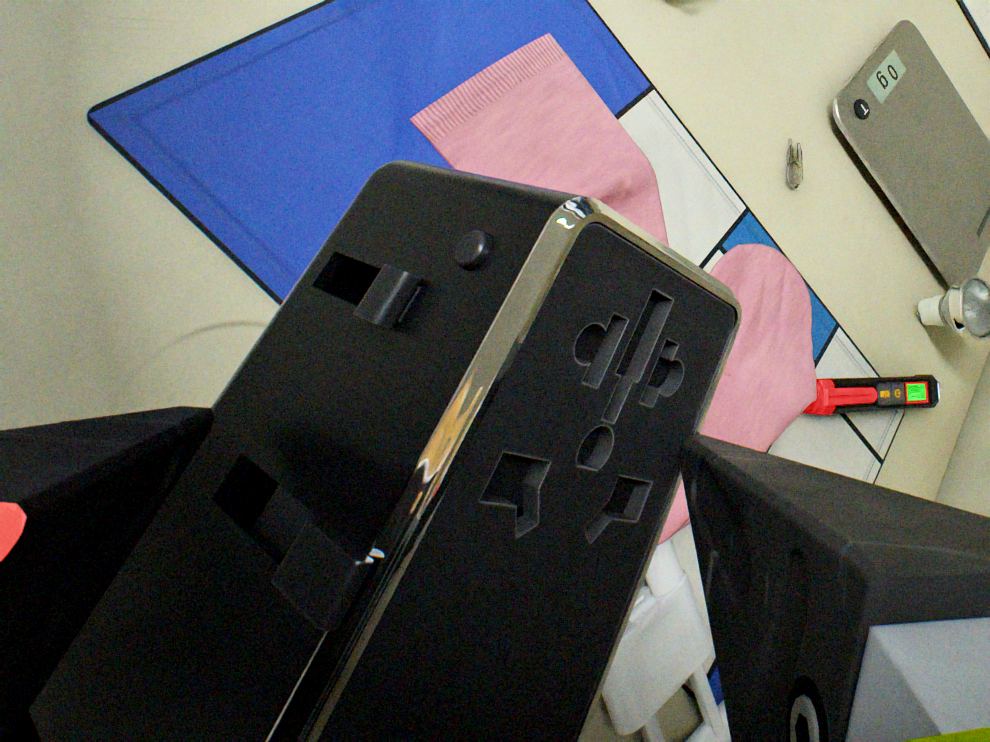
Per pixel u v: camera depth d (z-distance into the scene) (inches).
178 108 11.24
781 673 2.73
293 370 3.66
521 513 4.26
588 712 3.75
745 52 20.59
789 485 3.33
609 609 3.86
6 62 10.15
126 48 11.11
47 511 2.02
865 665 2.26
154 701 2.85
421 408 3.12
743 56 20.49
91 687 3.03
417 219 3.94
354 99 13.02
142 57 11.21
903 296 22.40
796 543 2.82
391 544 2.82
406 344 3.40
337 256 4.13
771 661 2.82
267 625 2.82
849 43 24.19
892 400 19.36
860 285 21.17
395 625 2.82
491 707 3.24
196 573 3.15
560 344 3.45
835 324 19.84
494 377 3.13
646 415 4.02
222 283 11.10
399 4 14.07
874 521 2.87
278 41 12.45
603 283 3.67
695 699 14.21
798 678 2.55
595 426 3.69
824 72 22.83
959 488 20.69
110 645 3.12
